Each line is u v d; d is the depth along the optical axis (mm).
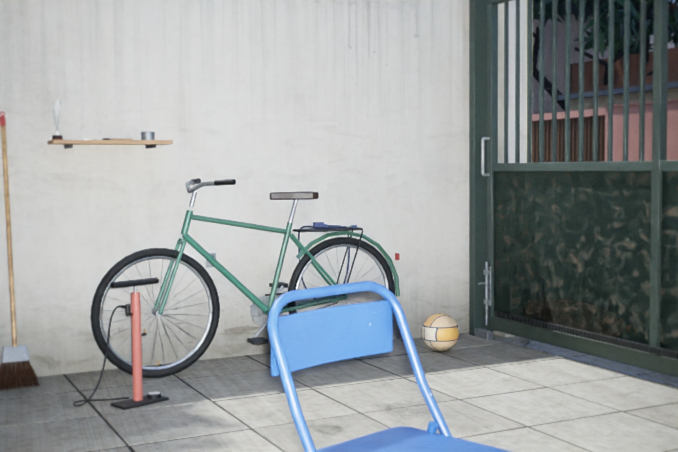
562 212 5067
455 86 5747
